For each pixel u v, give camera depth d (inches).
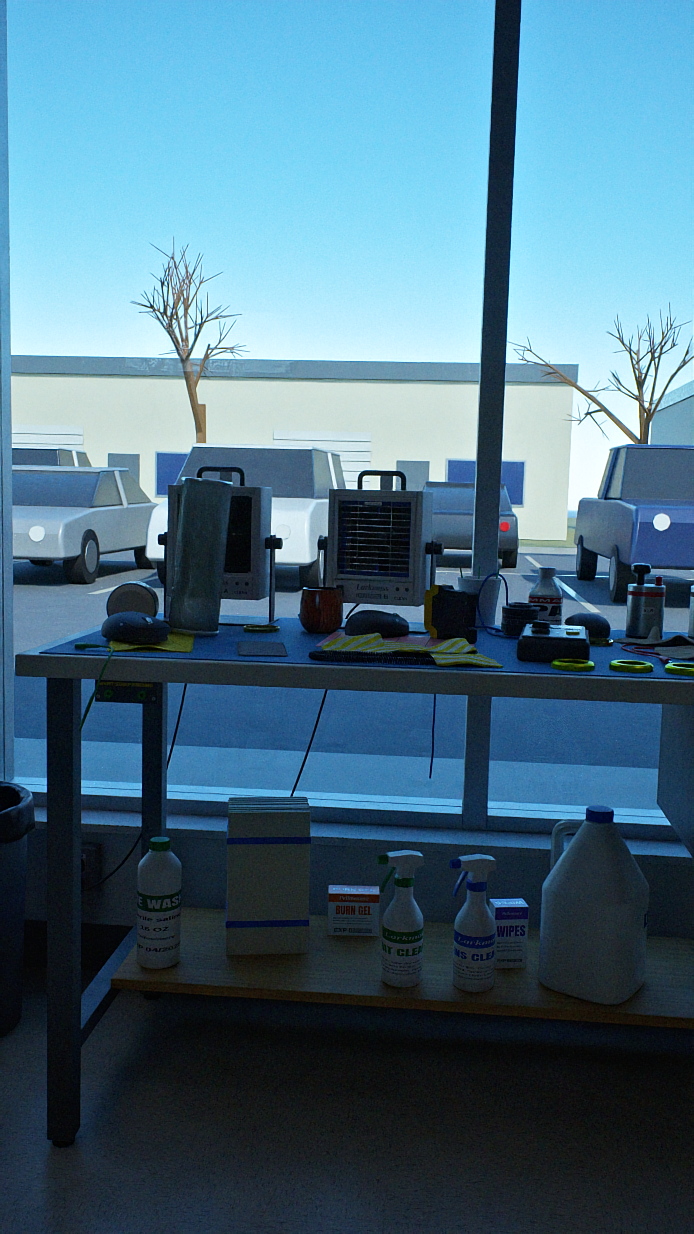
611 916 68.77
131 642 65.33
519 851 84.53
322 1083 73.33
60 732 62.60
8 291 91.45
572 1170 64.64
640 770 162.58
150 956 72.90
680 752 71.71
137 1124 68.08
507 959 74.55
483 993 70.77
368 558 75.16
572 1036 80.69
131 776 151.23
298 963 74.51
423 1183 63.00
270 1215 59.88
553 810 90.39
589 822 71.24
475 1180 63.42
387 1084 73.42
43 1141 66.10
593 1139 67.82
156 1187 62.02
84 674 60.47
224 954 75.65
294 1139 66.92
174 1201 60.84
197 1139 66.66
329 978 72.33
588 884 69.73
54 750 62.75
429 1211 60.57
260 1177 63.15
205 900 88.16
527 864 85.38
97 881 87.87
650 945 79.25
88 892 86.86
